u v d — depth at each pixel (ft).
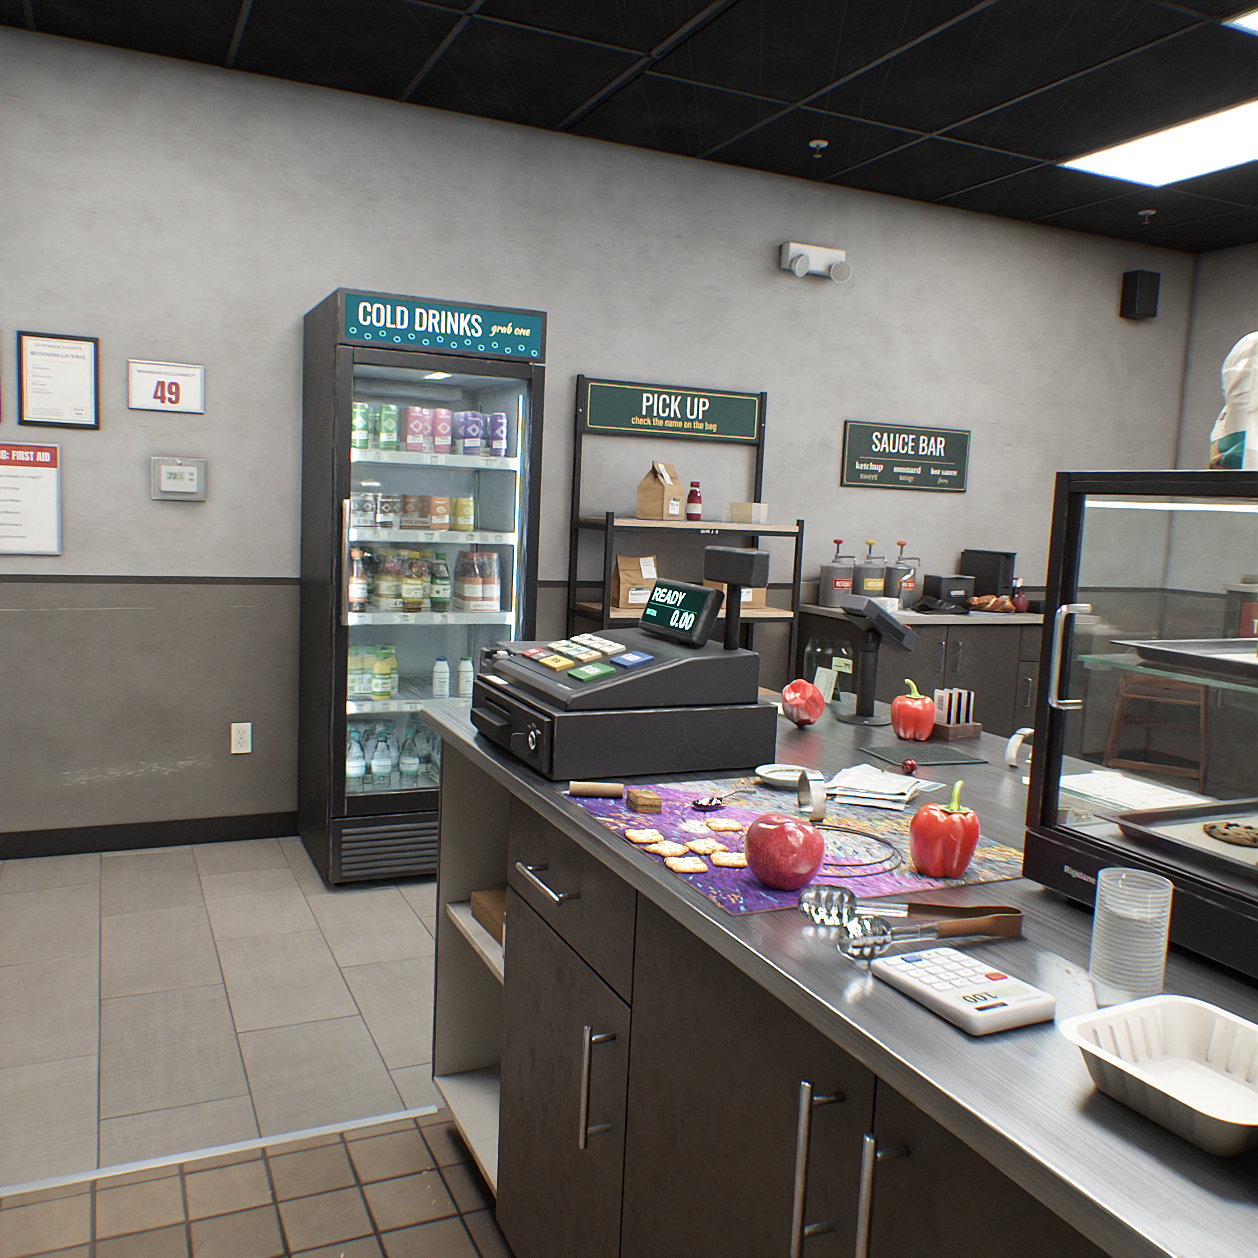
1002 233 17.946
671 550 16.151
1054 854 4.311
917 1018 3.267
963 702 7.340
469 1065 7.997
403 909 12.045
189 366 13.160
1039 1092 2.878
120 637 13.240
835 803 5.590
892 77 12.345
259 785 14.120
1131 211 17.230
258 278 13.397
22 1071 8.437
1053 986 3.534
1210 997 3.505
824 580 16.770
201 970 10.315
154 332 12.998
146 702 13.447
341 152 13.616
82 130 12.452
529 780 5.792
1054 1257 2.630
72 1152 7.457
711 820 5.118
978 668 16.474
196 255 13.085
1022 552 18.934
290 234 13.487
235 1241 6.662
